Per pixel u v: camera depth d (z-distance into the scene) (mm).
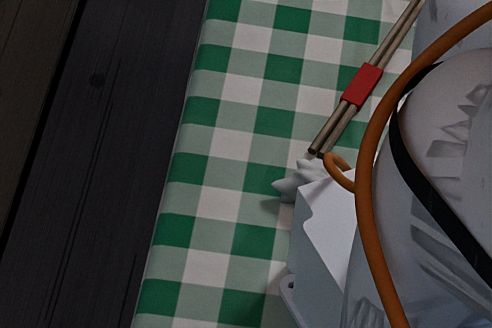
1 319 1617
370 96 926
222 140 878
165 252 814
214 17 950
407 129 419
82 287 1664
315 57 941
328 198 764
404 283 435
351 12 976
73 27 1958
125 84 1891
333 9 975
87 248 1702
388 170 424
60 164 1782
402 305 439
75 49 1918
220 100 900
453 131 405
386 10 984
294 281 787
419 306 443
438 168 404
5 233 1707
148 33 1962
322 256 737
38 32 1928
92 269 1683
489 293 395
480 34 585
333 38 956
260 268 817
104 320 1639
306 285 770
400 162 413
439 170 404
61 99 1854
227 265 815
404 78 443
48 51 1907
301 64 934
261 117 897
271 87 916
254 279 811
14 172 1761
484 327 466
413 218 414
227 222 836
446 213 399
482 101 405
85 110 1848
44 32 1930
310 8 972
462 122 404
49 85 1868
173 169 858
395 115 423
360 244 441
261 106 903
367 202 427
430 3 603
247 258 821
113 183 1775
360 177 429
